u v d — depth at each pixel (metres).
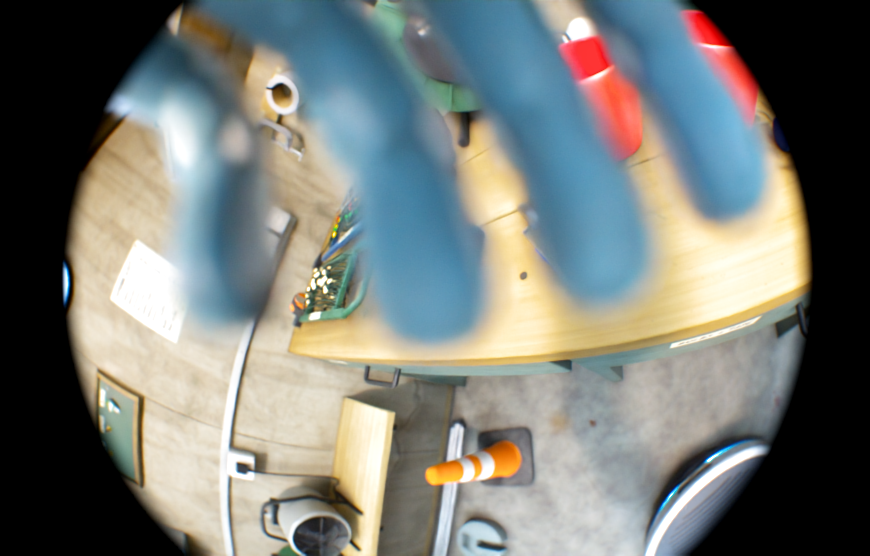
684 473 0.305
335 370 0.815
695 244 0.106
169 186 0.458
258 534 0.356
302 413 0.677
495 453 0.781
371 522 0.446
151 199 0.402
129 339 0.298
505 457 0.782
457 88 0.314
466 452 1.015
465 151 0.384
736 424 0.270
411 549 0.711
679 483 0.297
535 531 0.590
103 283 0.238
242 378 0.569
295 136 0.636
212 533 0.234
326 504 0.465
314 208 0.900
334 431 0.735
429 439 1.018
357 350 0.362
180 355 0.433
